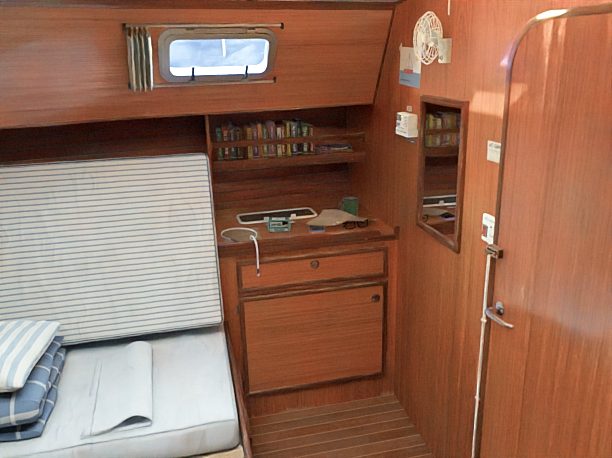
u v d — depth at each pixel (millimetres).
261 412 2541
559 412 1287
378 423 2478
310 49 2266
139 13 1918
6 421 1523
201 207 2122
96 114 2131
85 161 2054
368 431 2427
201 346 2058
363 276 2438
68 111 2068
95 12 1853
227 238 2401
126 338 2128
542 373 1327
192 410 1685
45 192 2006
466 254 1832
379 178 2617
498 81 1555
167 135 2759
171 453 1628
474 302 1808
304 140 2713
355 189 3021
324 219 2653
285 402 2556
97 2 1828
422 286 2223
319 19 2176
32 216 1988
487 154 1645
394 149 2391
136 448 1596
